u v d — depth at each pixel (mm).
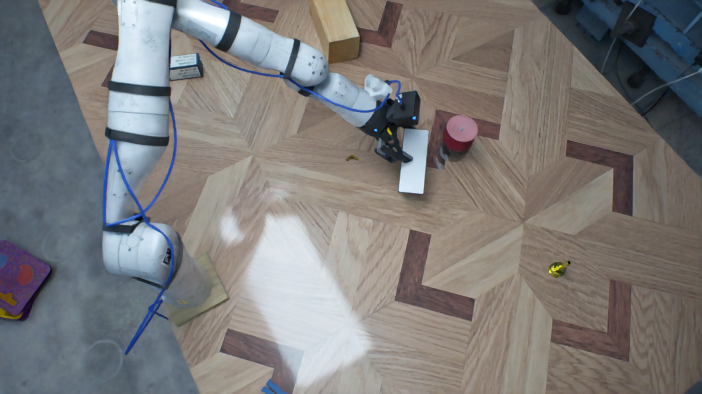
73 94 2113
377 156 1201
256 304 1048
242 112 1250
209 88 1280
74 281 1771
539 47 1351
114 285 1767
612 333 1030
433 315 1043
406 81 1296
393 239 1113
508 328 1033
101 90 1275
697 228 1132
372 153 1205
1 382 1622
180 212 1134
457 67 1318
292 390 977
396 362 1002
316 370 994
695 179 1186
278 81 1292
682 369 999
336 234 1116
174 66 1245
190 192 1156
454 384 985
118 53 694
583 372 996
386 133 1032
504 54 1339
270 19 1381
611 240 1117
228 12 806
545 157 1206
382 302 1053
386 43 1350
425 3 1414
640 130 1243
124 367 1650
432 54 1335
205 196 1152
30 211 1883
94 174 1953
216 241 1106
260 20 1380
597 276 1081
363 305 1050
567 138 1230
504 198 1158
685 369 999
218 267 1081
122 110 705
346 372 993
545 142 1224
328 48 1258
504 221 1134
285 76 860
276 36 845
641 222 1136
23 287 1708
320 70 877
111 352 1669
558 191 1168
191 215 1132
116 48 1334
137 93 702
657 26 1599
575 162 1201
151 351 1673
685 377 993
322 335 1023
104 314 1723
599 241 1116
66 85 2133
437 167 1191
